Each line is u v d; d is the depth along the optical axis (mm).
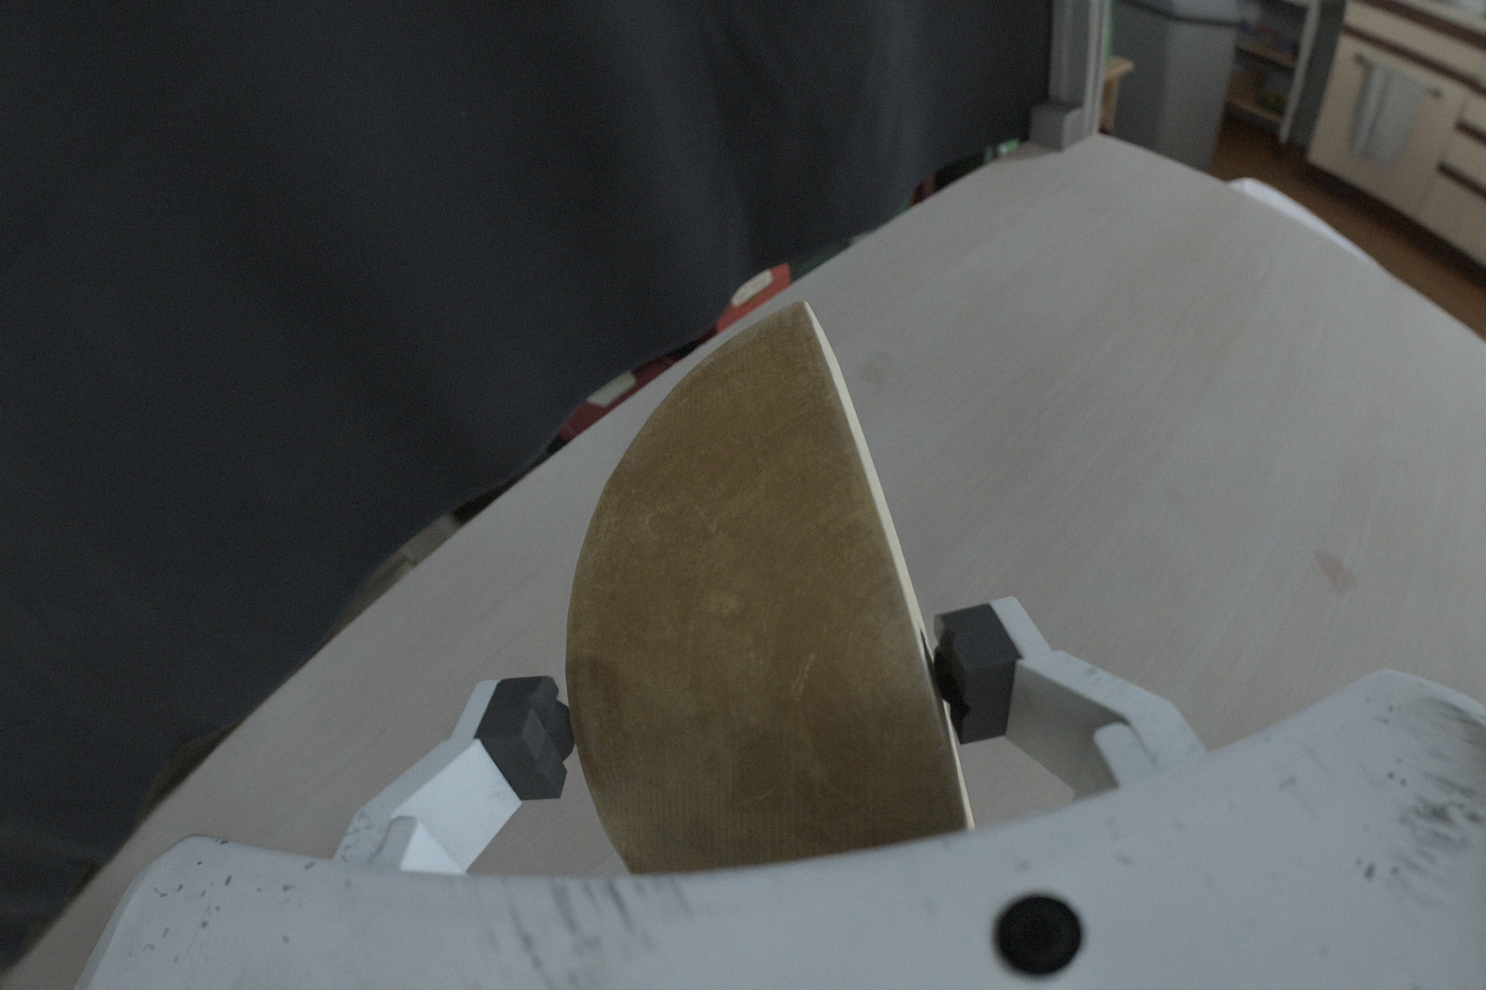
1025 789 177
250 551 237
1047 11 348
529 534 296
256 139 146
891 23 285
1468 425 178
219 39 113
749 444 103
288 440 233
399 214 205
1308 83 1399
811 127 308
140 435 173
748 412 105
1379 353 225
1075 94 386
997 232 356
